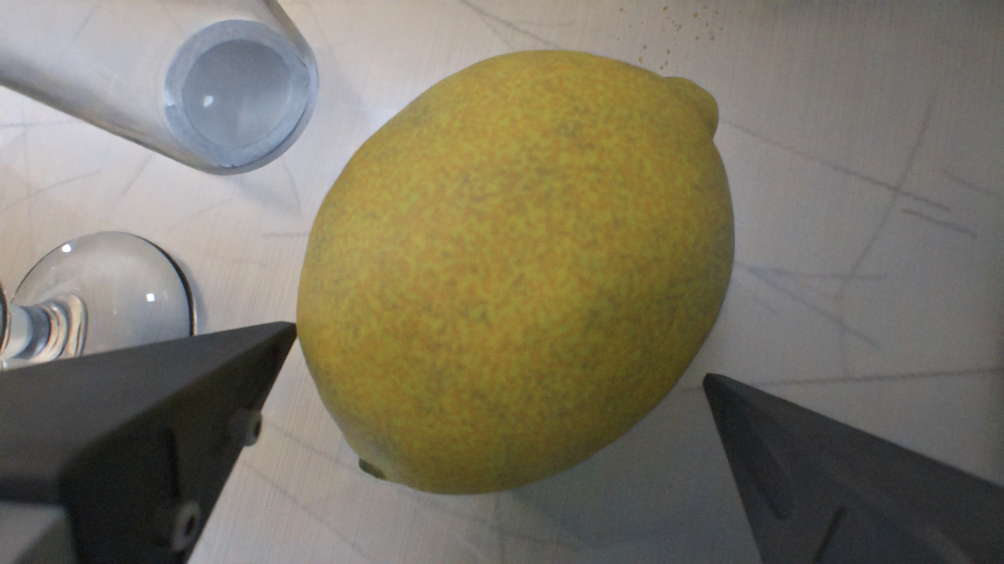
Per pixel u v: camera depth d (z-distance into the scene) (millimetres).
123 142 167
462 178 76
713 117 107
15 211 168
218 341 89
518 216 74
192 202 161
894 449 79
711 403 106
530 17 157
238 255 156
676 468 133
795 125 142
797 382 133
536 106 80
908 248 134
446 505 138
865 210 137
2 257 166
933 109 139
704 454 133
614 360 79
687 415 134
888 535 60
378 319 78
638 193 77
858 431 85
